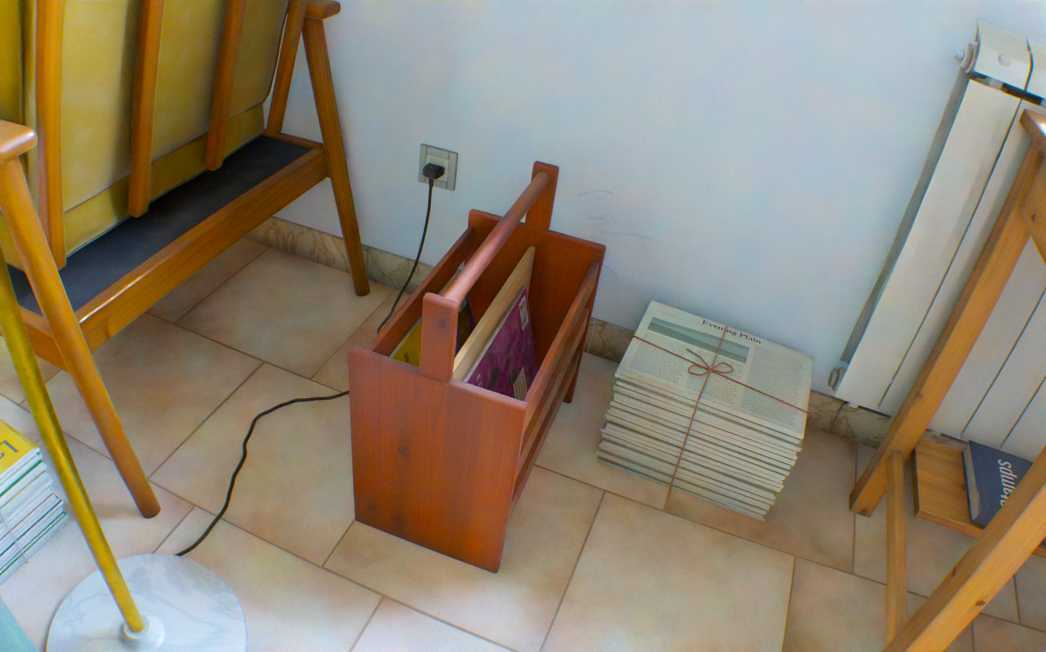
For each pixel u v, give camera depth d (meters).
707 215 1.231
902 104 1.010
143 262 1.012
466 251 1.193
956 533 1.184
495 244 0.923
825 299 1.231
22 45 0.691
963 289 0.965
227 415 1.212
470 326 1.229
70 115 0.823
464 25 1.199
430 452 0.931
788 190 1.154
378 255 1.528
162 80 0.958
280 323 1.423
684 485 1.191
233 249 1.608
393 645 0.928
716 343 1.206
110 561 0.739
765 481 1.125
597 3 1.102
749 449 1.105
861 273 1.180
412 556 1.045
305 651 0.901
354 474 1.012
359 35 1.277
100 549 0.719
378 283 1.570
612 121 1.202
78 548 0.956
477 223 1.193
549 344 1.281
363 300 1.516
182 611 0.887
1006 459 1.043
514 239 1.187
